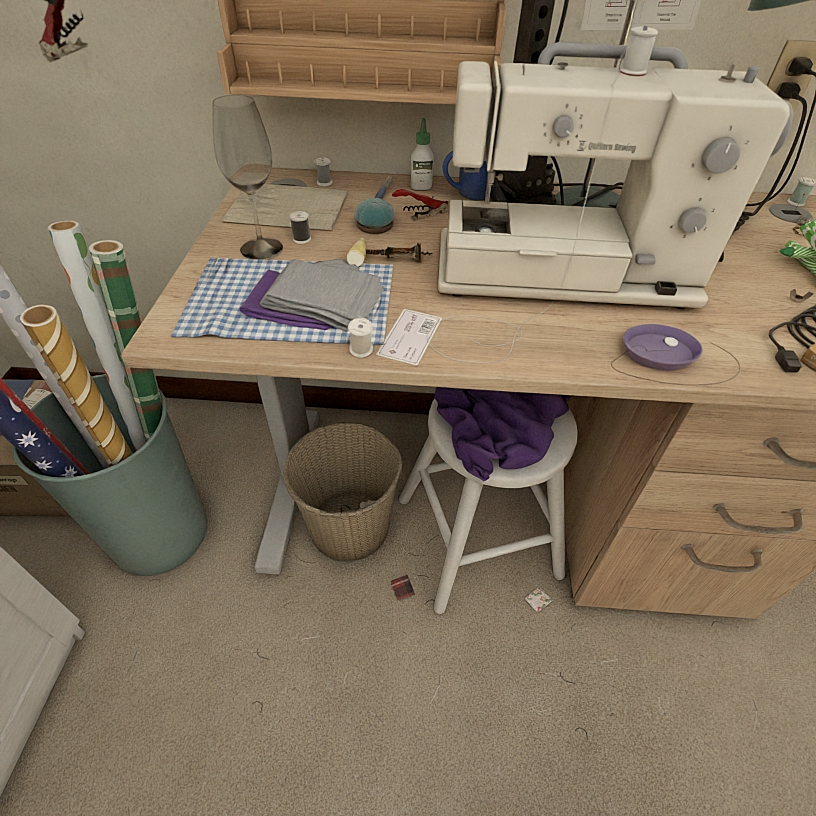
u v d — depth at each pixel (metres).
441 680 1.148
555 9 0.923
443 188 1.082
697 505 0.918
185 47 1.002
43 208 1.262
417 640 1.203
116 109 1.090
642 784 1.029
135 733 1.069
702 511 0.930
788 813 1.003
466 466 0.954
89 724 1.078
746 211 1.042
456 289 0.808
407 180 1.103
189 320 0.771
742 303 0.834
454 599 1.270
